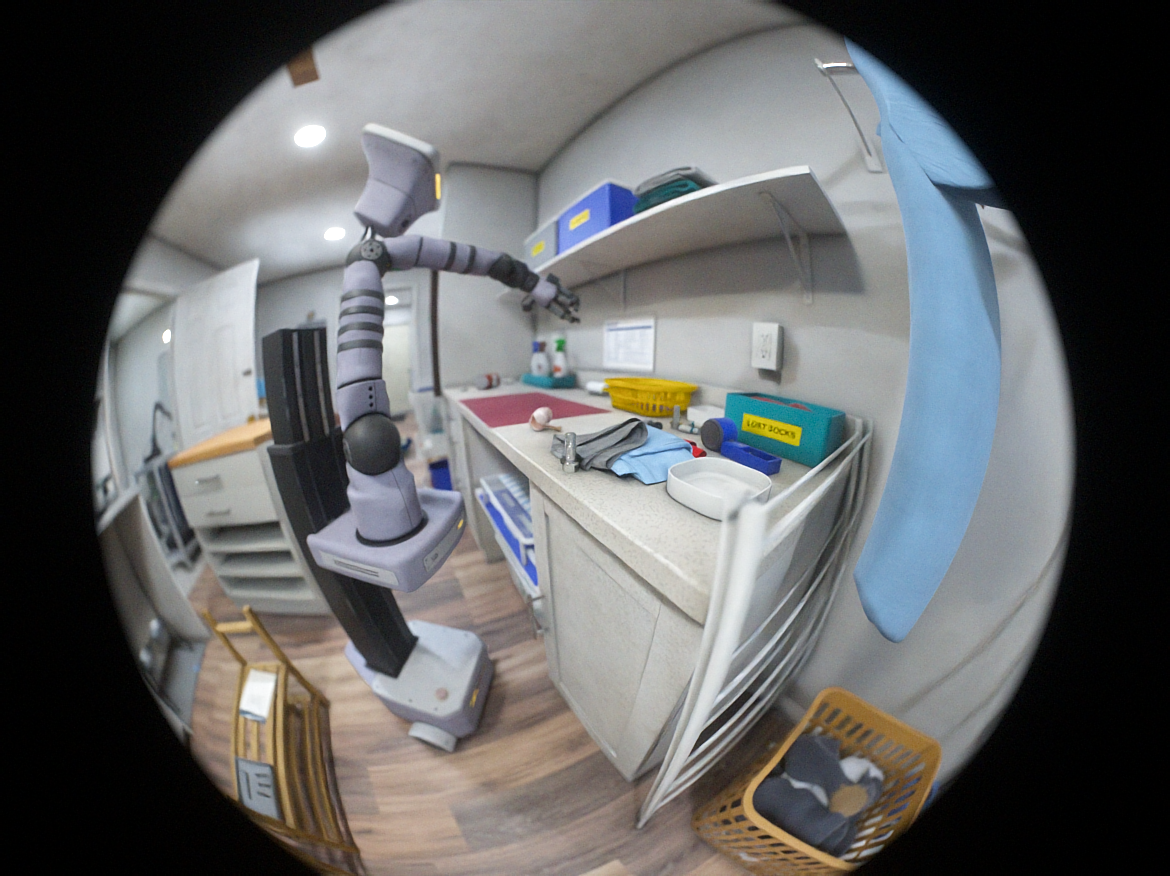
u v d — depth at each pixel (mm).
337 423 2330
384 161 329
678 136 615
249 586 816
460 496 664
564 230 898
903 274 293
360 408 425
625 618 385
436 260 506
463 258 541
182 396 683
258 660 567
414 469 2882
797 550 344
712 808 308
